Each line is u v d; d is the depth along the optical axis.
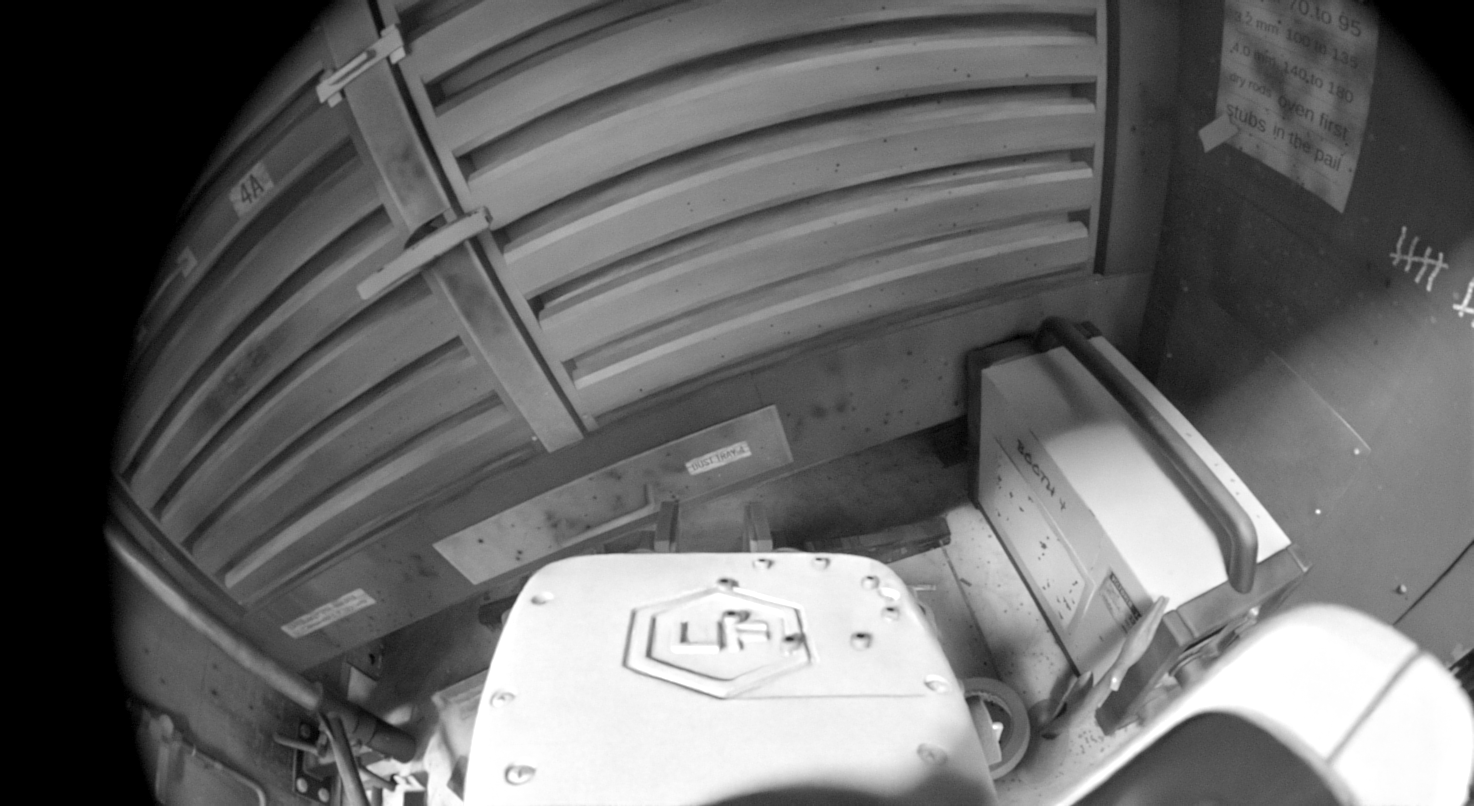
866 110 0.430
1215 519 0.433
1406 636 0.381
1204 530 0.429
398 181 0.289
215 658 0.462
